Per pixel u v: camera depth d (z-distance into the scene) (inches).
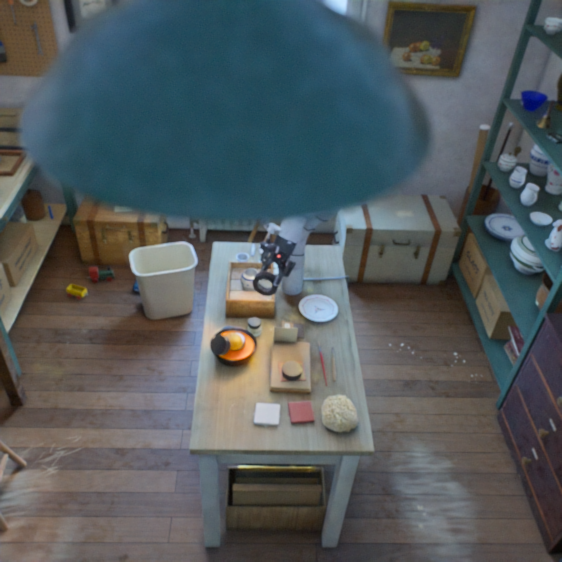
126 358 125.55
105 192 16.00
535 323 105.21
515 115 115.60
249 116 15.65
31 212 147.37
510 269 125.15
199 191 15.54
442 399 121.54
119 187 15.82
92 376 121.22
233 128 15.59
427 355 131.09
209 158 15.55
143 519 98.08
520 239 123.36
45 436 109.49
